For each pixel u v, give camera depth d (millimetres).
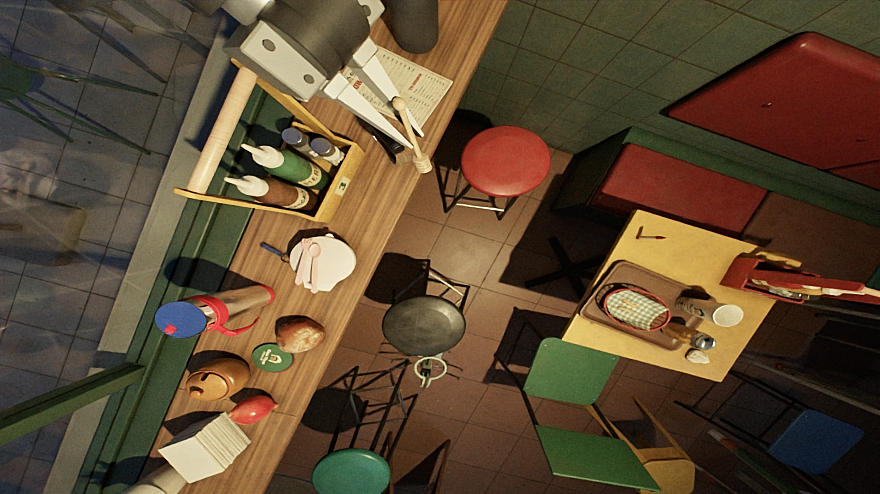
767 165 1059
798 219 1084
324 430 1666
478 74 1029
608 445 956
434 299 880
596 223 1453
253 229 556
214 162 304
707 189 1055
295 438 1668
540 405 1685
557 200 1453
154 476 570
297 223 557
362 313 1565
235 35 154
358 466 951
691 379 1690
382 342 1594
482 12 511
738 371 1692
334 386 1626
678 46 684
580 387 1178
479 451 1719
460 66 523
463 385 1650
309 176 455
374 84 202
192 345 589
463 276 1551
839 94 641
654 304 792
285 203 444
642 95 887
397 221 567
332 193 499
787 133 811
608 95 934
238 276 569
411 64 518
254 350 594
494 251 1536
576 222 1526
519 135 809
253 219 553
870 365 1713
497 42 846
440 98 528
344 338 1584
